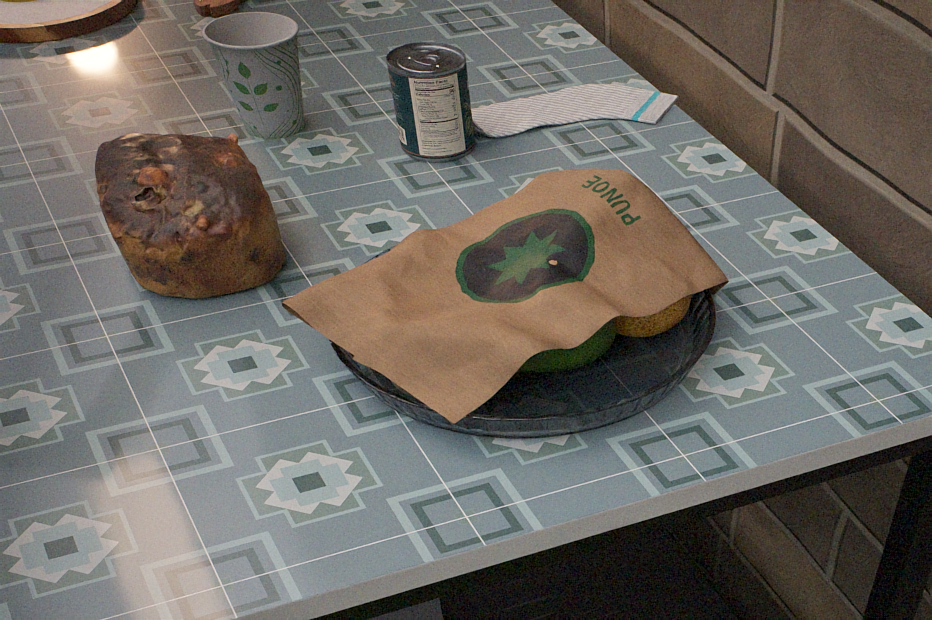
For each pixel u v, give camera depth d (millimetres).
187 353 981
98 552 832
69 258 1065
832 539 1503
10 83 1274
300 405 942
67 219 1106
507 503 877
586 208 972
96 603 802
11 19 1336
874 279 1081
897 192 1113
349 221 1118
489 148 1214
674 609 1603
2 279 1041
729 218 1141
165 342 989
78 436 910
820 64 1138
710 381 977
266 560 832
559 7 1578
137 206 976
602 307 921
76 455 896
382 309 915
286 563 831
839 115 1144
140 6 1407
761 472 920
